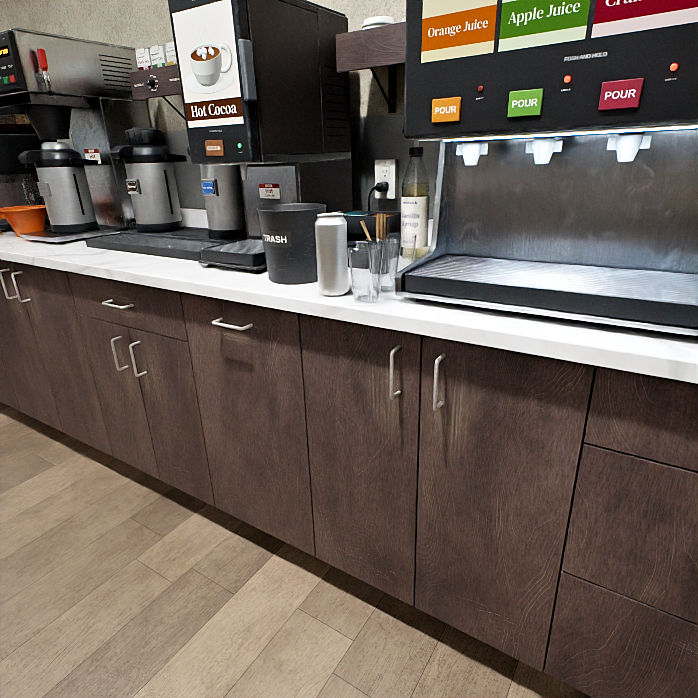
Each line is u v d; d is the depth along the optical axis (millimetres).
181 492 1803
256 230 1466
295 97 1251
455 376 921
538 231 1007
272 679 1154
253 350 1212
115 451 1827
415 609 1312
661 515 798
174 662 1202
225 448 1423
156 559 1508
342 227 990
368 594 1361
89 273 1456
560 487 879
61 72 1715
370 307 962
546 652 1044
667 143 848
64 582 1442
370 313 945
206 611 1330
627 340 756
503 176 1009
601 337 771
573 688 1114
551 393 830
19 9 2316
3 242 1908
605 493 837
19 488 1864
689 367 681
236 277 1239
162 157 1717
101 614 1336
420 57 828
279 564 1471
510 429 895
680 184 857
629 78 687
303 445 1228
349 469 1165
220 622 1298
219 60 1120
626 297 761
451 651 1202
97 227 1980
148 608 1347
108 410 1748
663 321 744
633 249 927
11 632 1299
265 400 1251
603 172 912
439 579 1122
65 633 1288
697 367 675
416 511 1095
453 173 1063
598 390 786
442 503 1042
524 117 773
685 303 723
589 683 989
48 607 1365
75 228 1897
